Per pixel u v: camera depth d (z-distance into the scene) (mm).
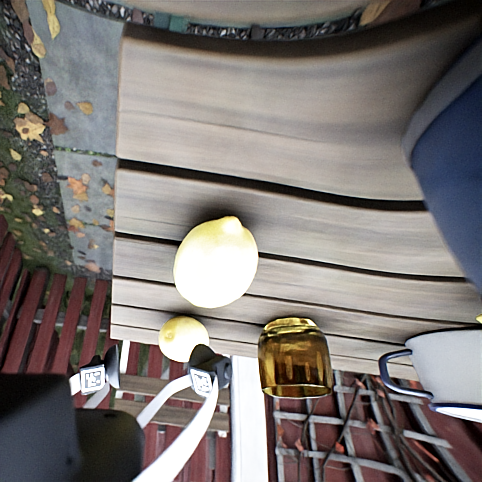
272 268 270
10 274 1394
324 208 200
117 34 698
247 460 1264
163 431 1344
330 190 187
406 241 220
